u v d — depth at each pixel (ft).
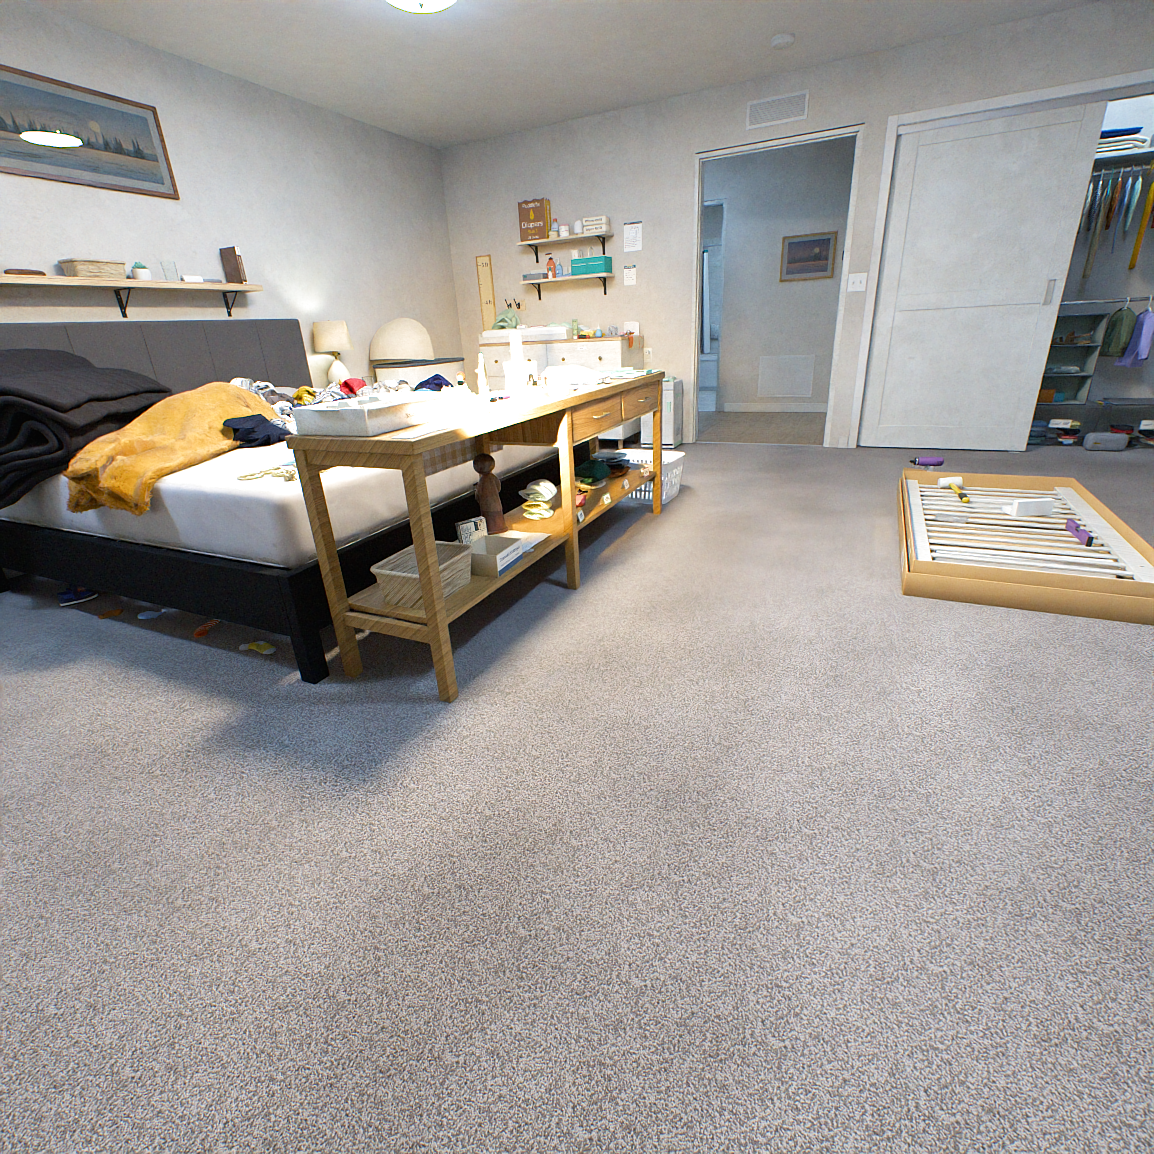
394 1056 2.823
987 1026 2.806
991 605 6.698
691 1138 2.480
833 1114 2.529
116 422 8.037
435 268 17.161
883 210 12.868
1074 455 12.939
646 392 9.250
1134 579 6.898
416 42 10.561
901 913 3.353
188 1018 3.034
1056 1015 2.833
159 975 3.252
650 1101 2.606
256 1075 2.781
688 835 3.943
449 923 3.446
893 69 12.006
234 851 4.024
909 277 13.188
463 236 17.311
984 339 13.015
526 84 12.638
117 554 6.653
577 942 3.298
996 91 11.486
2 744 5.289
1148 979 2.960
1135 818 3.875
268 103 12.130
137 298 10.445
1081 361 13.786
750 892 3.527
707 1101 2.595
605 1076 2.702
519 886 3.650
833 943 3.215
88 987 3.211
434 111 13.857
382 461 4.799
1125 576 6.985
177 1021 3.024
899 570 7.753
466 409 5.954
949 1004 2.903
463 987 3.104
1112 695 5.083
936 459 10.743
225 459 7.218
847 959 3.131
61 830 4.288
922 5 10.296
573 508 7.344
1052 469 11.967
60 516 7.406
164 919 3.571
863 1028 2.826
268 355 12.443
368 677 6.005
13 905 3.720
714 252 28.302
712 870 3.682
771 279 19.721
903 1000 2.931
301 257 13.237
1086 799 4.044
